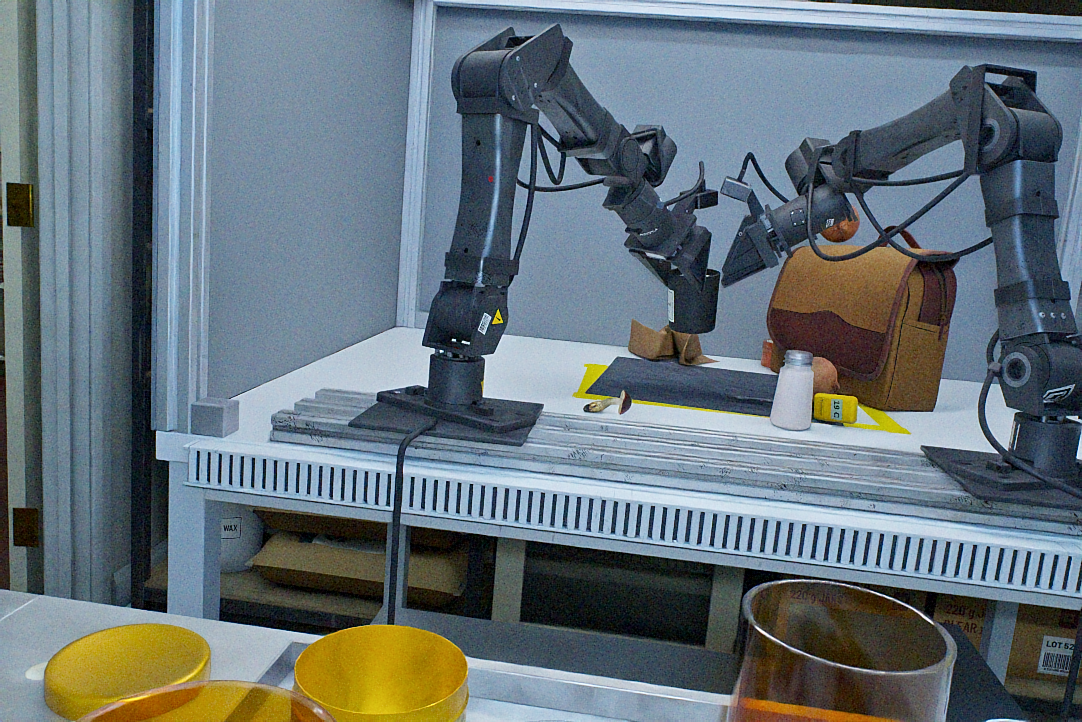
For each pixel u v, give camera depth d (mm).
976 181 1734
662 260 1366
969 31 1657
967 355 1788
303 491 934
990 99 973
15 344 2125
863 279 1457
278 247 1253
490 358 1602
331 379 1315
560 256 1863
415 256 1862
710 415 1286
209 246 975
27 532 2205
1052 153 973
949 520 895
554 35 998
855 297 1464
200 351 983
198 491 994
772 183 1784
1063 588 852
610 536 897
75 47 1996
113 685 413
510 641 1867
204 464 944
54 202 2062
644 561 2506
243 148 1117
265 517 2246
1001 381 952
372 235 1670
